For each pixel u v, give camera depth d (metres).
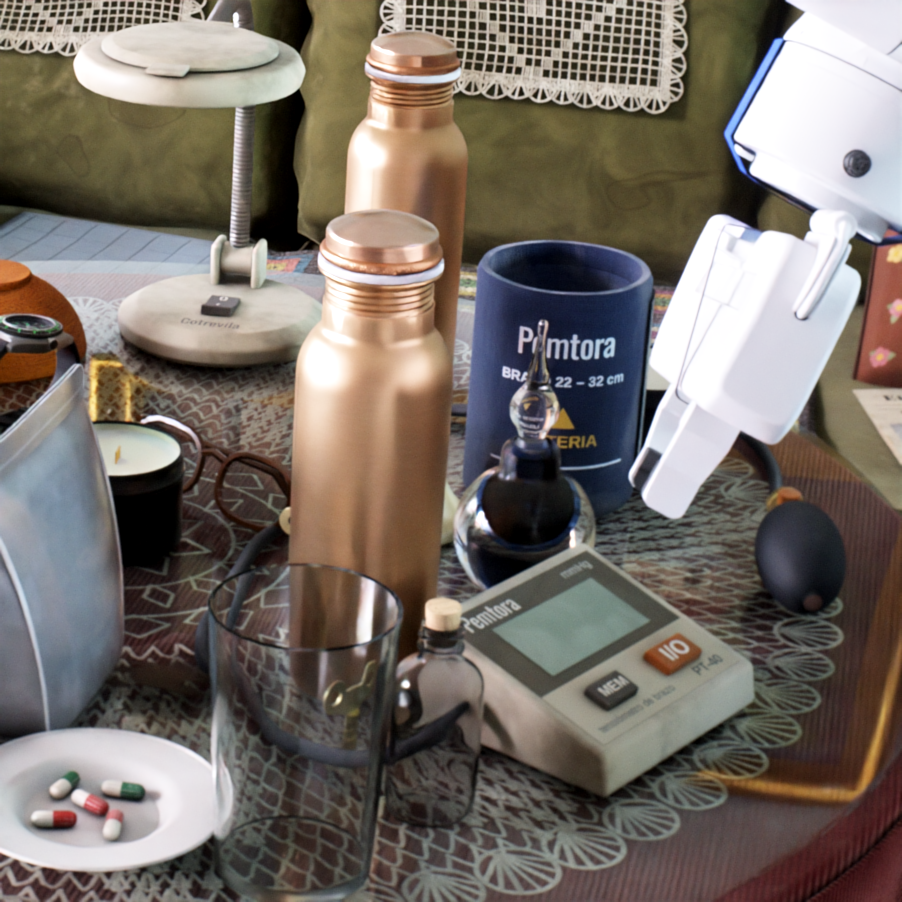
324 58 2.725
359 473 1.091
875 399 2.347
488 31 2.665
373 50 1.447
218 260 1.624
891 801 1.058
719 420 0.940
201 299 1.597
